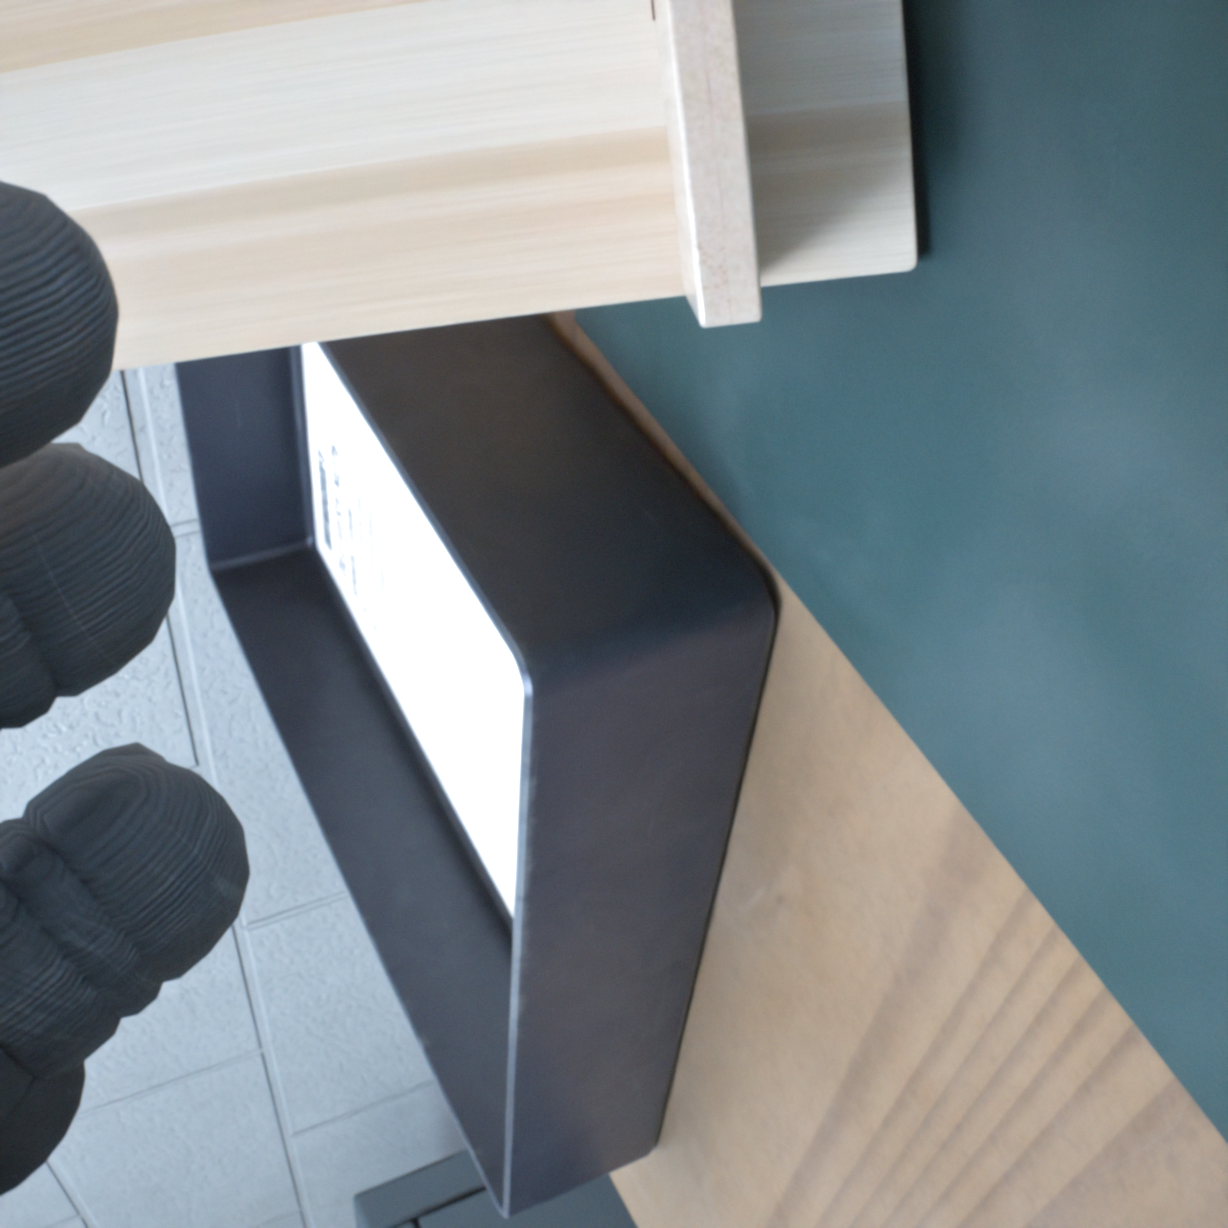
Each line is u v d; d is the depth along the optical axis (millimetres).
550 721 250
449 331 317
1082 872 201
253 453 586
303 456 598
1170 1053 193
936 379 200
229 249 187
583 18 177
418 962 479
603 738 262
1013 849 215
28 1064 72
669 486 281
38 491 69
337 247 187
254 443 583
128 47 176
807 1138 324
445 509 269
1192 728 173
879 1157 292
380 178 184
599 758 266
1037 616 195
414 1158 1470
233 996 1051
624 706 258
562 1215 1226
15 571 67
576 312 307
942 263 192
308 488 610
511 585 254
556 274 190
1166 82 148
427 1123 1415
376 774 540
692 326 261
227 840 80
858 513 229
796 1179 338
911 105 188
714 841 310
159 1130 1151
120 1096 1079
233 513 602
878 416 216
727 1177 383
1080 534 182
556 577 257
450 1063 452
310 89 179
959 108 179
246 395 565
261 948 1021
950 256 190
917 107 187
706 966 352
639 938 325
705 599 257
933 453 206
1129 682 181
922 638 222
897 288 202
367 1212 1210
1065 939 212
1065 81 161
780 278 191
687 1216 427
